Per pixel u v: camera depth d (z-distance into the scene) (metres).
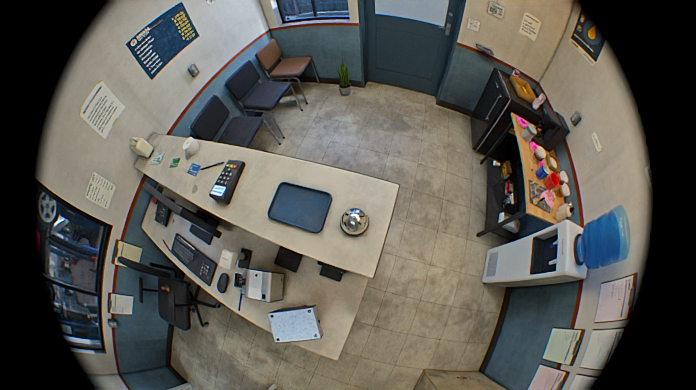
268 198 0.648
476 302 1.316
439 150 1.878
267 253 0.894
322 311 0.779
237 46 1.426
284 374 1.235
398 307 1.404
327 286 0.818
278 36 1.785
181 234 0.975
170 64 0.859
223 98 1.612
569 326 0.388
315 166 0.675
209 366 1.235
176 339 1.335
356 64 1.995
